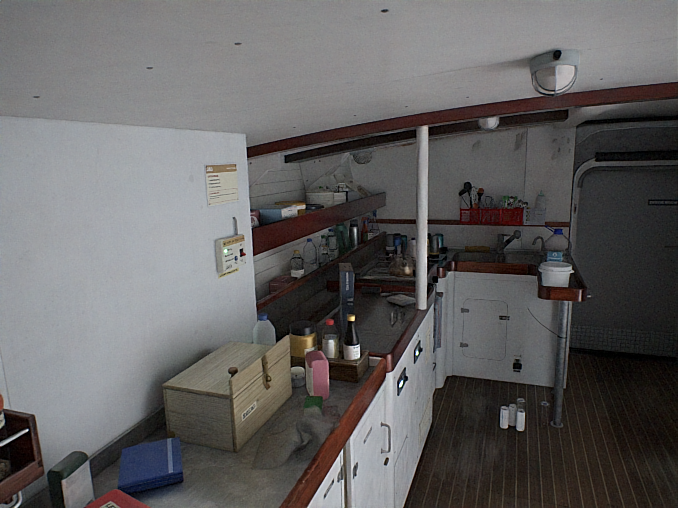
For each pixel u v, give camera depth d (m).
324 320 2.619
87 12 0.607
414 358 2.520
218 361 1.657
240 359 1.669
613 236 4.193
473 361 3.977
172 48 0.797
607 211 4.170
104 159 1.354
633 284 4.214
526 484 2.692
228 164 1.923
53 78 0.873
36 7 0.574
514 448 3.024
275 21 0.727
